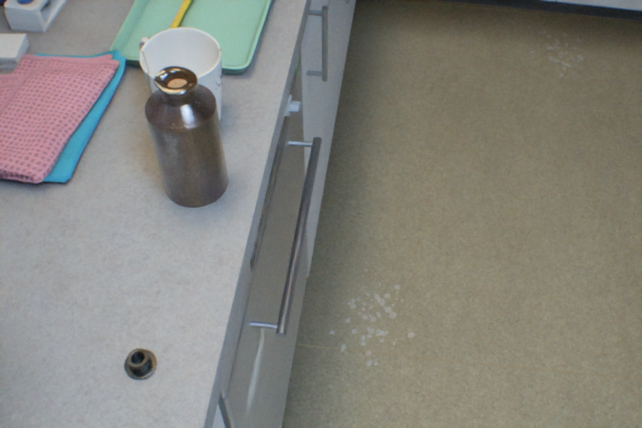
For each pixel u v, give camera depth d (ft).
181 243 2.427
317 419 5.137
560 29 7.990
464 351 5.492
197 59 2.719
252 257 2.885
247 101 2.860
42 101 2.704
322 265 5.966
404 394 5.267
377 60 7.586
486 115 7.099
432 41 7.801
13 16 3.069
